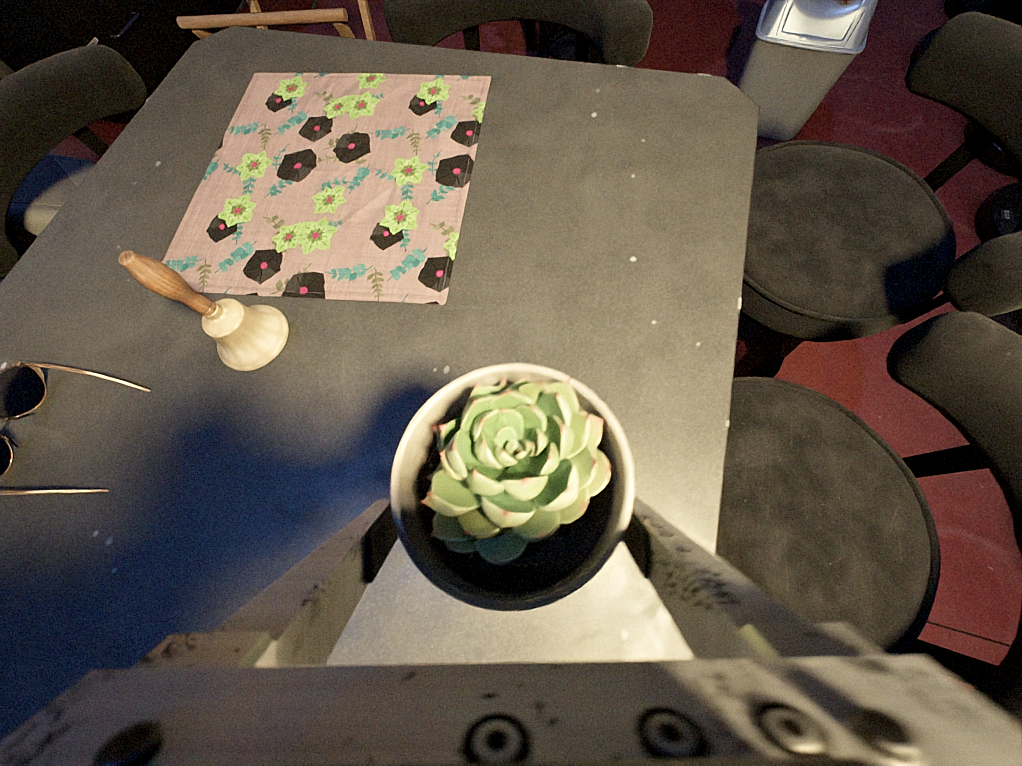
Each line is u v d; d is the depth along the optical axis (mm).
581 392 170
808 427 625
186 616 385
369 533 137
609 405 426
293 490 420
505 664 63
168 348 492
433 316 480
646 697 57
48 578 407
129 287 530
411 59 649
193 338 495
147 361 488
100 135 2201
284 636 85
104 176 608
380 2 2435
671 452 404
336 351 473
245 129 619
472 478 140
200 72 680
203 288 519
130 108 847
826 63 1512
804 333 741
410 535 153
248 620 89
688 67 2038
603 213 514
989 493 1268
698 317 453
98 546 415
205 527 413
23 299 537
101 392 478
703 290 465
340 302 497
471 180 550
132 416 464
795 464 609
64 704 57
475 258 504
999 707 375
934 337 471
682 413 417
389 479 416
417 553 147
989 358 443
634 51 747
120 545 413
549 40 1723
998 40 609
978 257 518
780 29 1489
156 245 552
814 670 61
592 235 503
